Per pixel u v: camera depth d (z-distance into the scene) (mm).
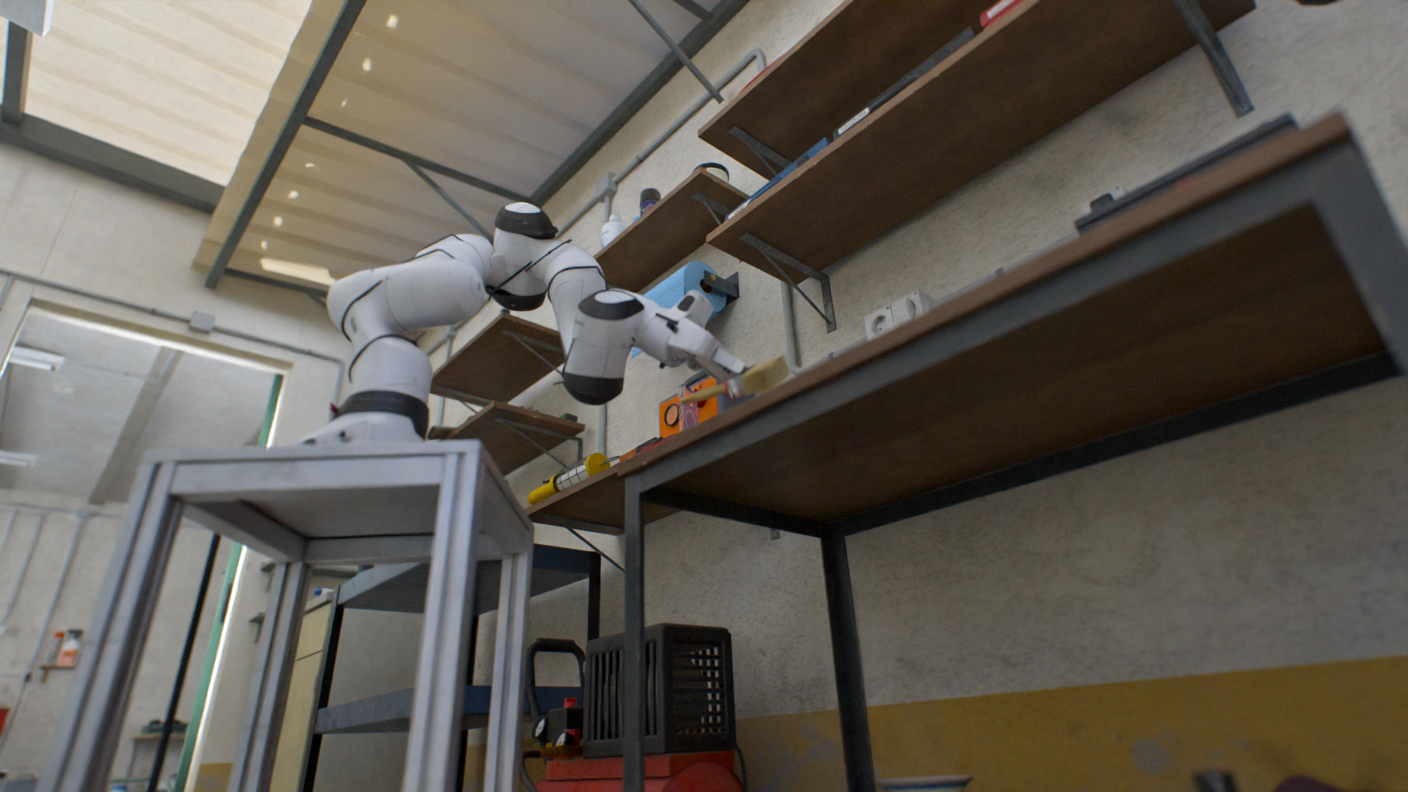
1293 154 585
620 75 2569
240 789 1038
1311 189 580
